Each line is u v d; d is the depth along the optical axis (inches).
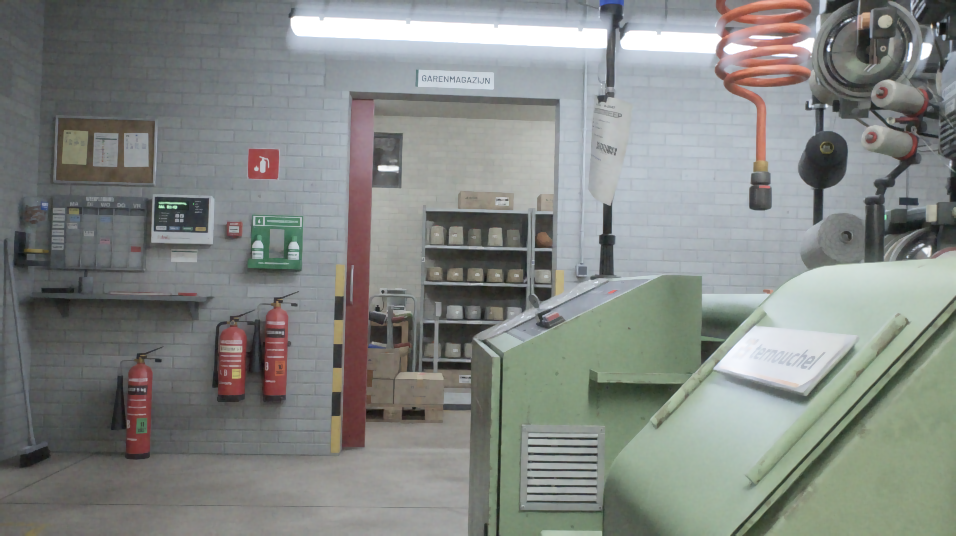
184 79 207.36
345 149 209.21
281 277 207.45
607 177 79.01
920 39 58.83
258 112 208.20
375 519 150.09
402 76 210.37
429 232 387.06
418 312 385.78
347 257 217.44
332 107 209.30
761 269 214.58
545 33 162.32
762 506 15.08
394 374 263.15
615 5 80.80
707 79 215.09
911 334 15.64
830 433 15.19
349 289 217.25
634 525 19.96
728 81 41.92
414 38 163.65
